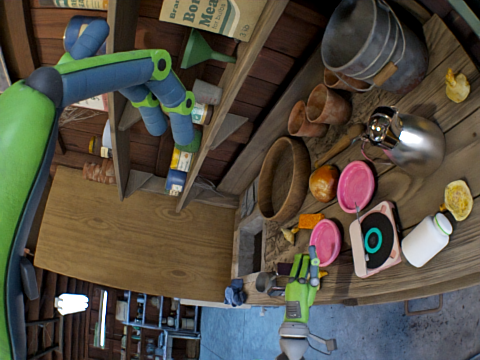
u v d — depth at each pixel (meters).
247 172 1.317
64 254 1.219
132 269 1.335
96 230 1.342
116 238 1.369
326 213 0.744
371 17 0.497
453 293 0.916
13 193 0.057
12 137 0.057
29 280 0.065
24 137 0.060
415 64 0.433
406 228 0.466
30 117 0.062
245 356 2.944
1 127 0.056
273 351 2.376
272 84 0.946
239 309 3.503
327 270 0.677
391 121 0.366
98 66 0.089
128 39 0.586
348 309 1.622
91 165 1.202
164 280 1.374
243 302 1.177
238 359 3.115
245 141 1.123
